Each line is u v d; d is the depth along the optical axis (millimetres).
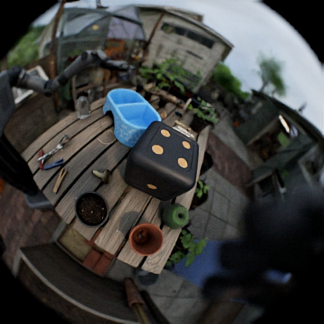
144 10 1164
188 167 212
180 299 473
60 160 233
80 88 1037
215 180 1621
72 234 575
